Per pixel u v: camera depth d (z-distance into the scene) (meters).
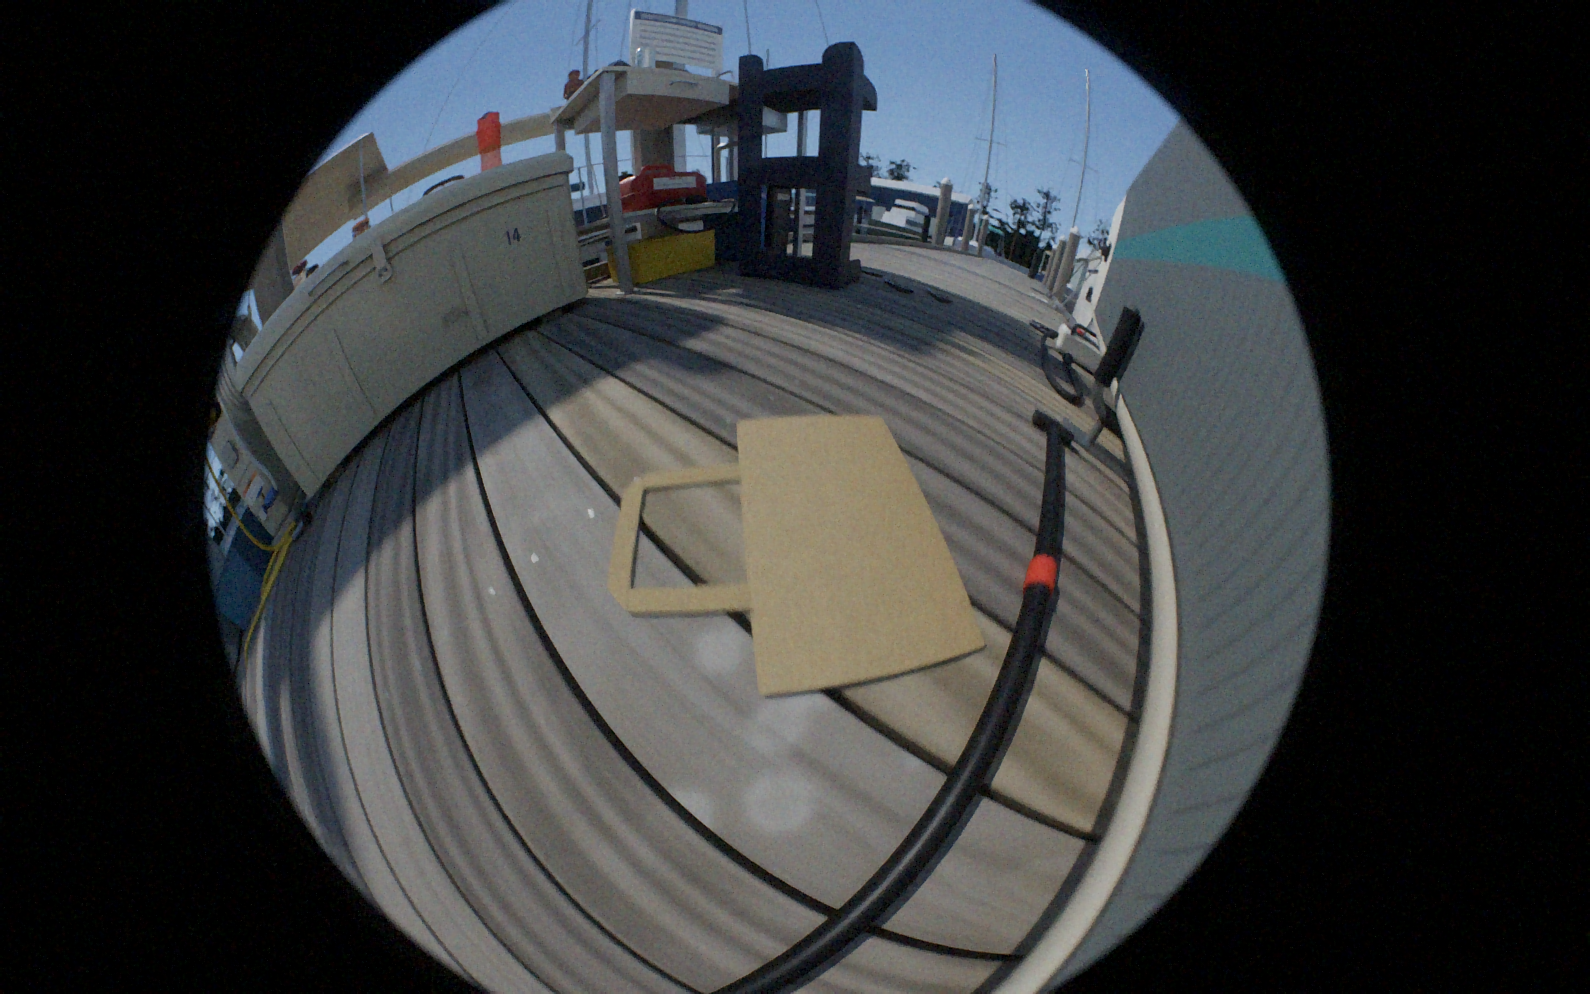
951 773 0.154
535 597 0.251
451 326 0.539
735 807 0.157
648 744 0.183
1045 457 0.400
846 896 0.104
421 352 0.494
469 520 0.302
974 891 0.083
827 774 0.173
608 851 0.119
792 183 0.684
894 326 0.702
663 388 0.475
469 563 0.264
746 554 0.290
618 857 0.118
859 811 0.152
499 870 0.073
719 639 0.241
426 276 0.384
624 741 0.182
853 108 0.419
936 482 0.354
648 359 0.548
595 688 0.206
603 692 0.205
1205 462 0.095
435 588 0.237
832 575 0.272
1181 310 0.116
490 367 0.619
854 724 0.197
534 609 0.244
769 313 0.712
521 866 0.085
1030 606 0.225
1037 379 0.606
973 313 0.944
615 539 0.292
